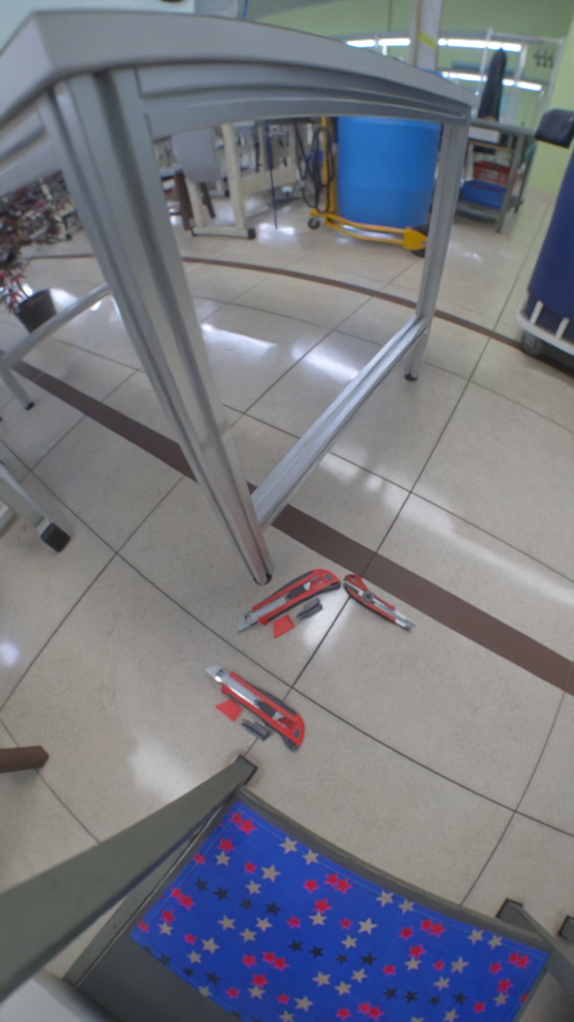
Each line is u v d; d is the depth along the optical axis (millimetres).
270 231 1763
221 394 988
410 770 519
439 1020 201
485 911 366
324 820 486
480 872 408
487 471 812
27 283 1897
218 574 719
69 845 445
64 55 62
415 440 867
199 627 667
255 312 1221
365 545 734
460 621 643
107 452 909
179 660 635
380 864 438
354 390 660
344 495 796
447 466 824
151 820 214
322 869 335
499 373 999
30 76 67
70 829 462
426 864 429
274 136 2342
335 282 1328
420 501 779
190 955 266
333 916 299
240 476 411
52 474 888
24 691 597
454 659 609
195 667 628
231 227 1703
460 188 2049
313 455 578
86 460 902
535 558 694
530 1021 236
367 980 244
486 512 757
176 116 121
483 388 962
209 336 1156
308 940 281
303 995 236
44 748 540
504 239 1747
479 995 213
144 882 333
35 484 876
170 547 755
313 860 342
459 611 653
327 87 173
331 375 1004
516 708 551
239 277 1408
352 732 560
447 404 929
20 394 999
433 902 300
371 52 161
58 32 54
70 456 916
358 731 561
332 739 556
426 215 1430
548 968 213
